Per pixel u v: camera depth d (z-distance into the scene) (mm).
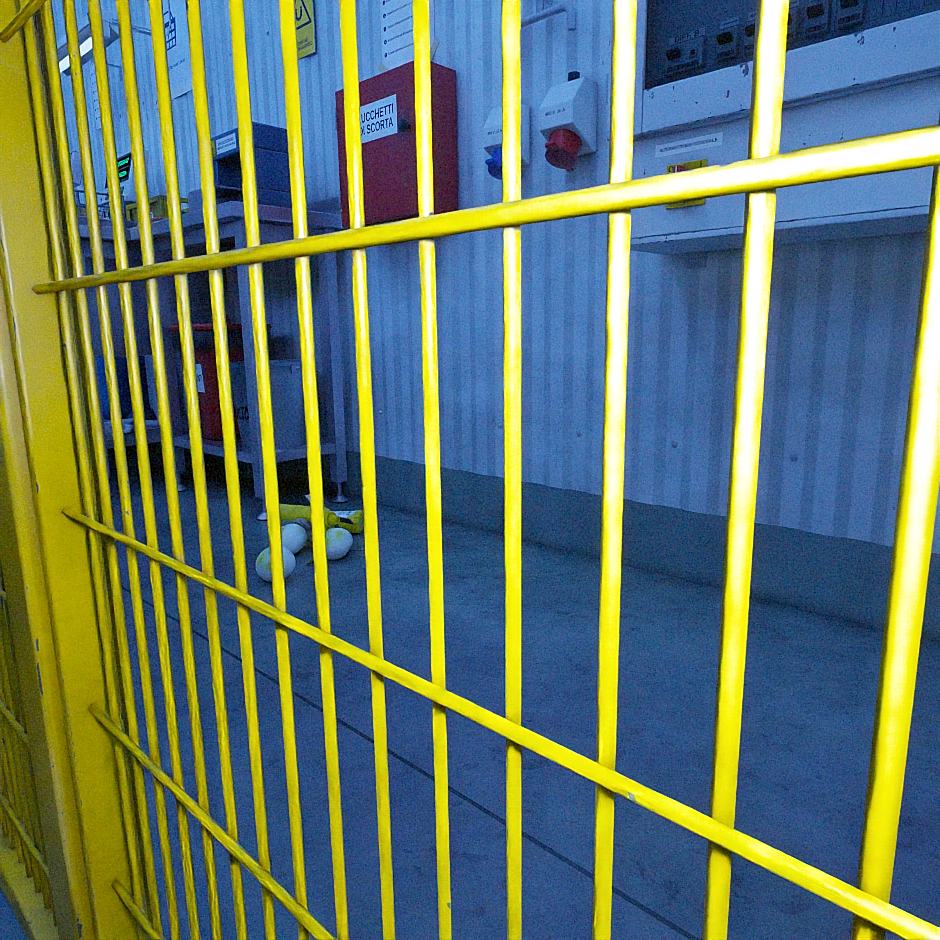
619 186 105
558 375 1682
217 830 253
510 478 133
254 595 1485
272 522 197
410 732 971
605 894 133
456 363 1916
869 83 959
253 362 1977
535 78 1608
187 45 2617
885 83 1019
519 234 124
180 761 282
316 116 2174
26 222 296
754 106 93
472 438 1922
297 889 221
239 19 172
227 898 691
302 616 1372
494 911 671
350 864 733
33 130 294
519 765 144
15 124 289
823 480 1303
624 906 674
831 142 1017
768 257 95
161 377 235
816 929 646
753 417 100
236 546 215
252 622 1347
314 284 2303
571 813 805
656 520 1562
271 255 172
